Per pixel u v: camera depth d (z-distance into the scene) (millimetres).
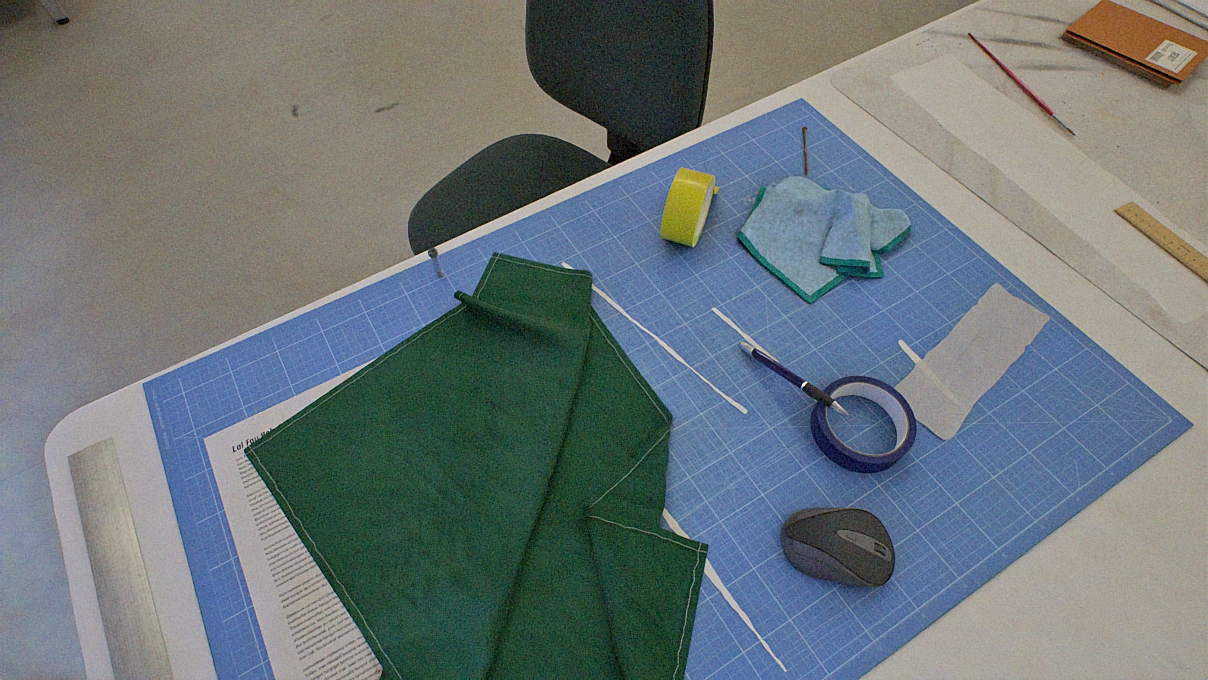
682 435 650
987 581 574
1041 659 543
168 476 633
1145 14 1026
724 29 2293
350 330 722
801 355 698
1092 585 573
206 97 2125
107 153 1988
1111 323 719
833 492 618
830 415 660
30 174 1943
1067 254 771
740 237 776
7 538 1364
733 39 2262
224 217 1842
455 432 653
